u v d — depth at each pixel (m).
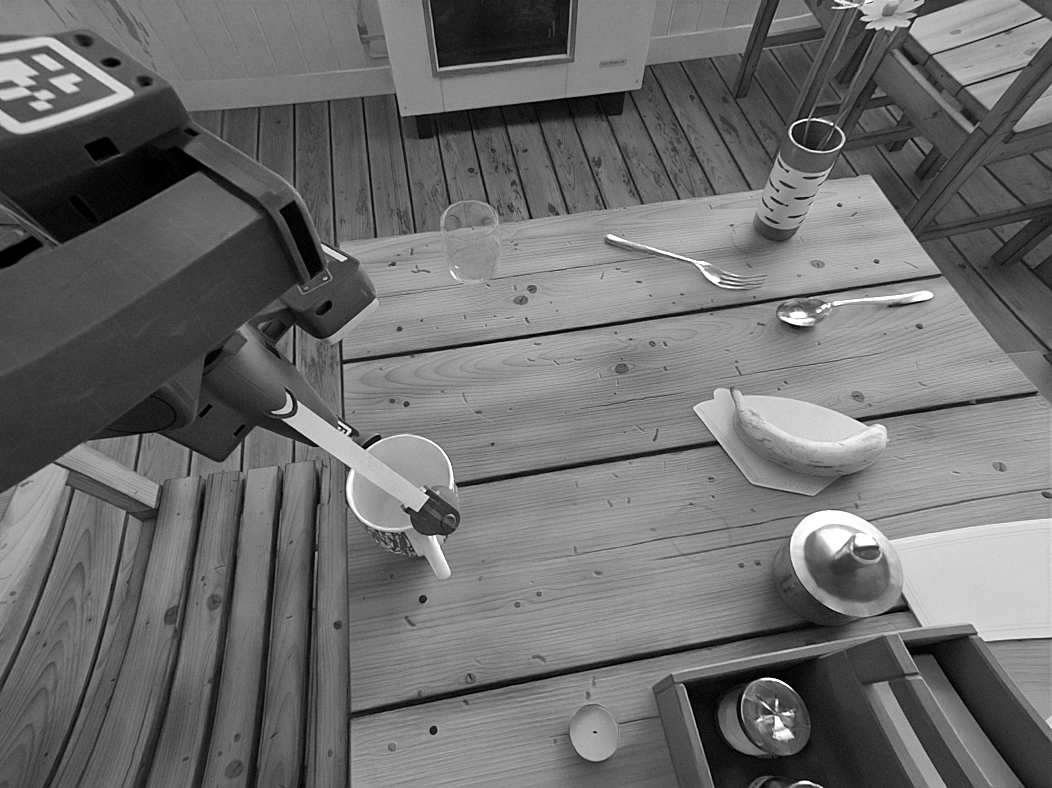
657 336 0.674
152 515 0.900
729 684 0.484
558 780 0.457
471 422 0.616
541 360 0.657
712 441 0.607
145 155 0.191
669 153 2.020
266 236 0.184
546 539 0.554
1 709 1.187
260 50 1.999
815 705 0.447
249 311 0.194
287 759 0.724
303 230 0.198
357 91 2.154
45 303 0.160
